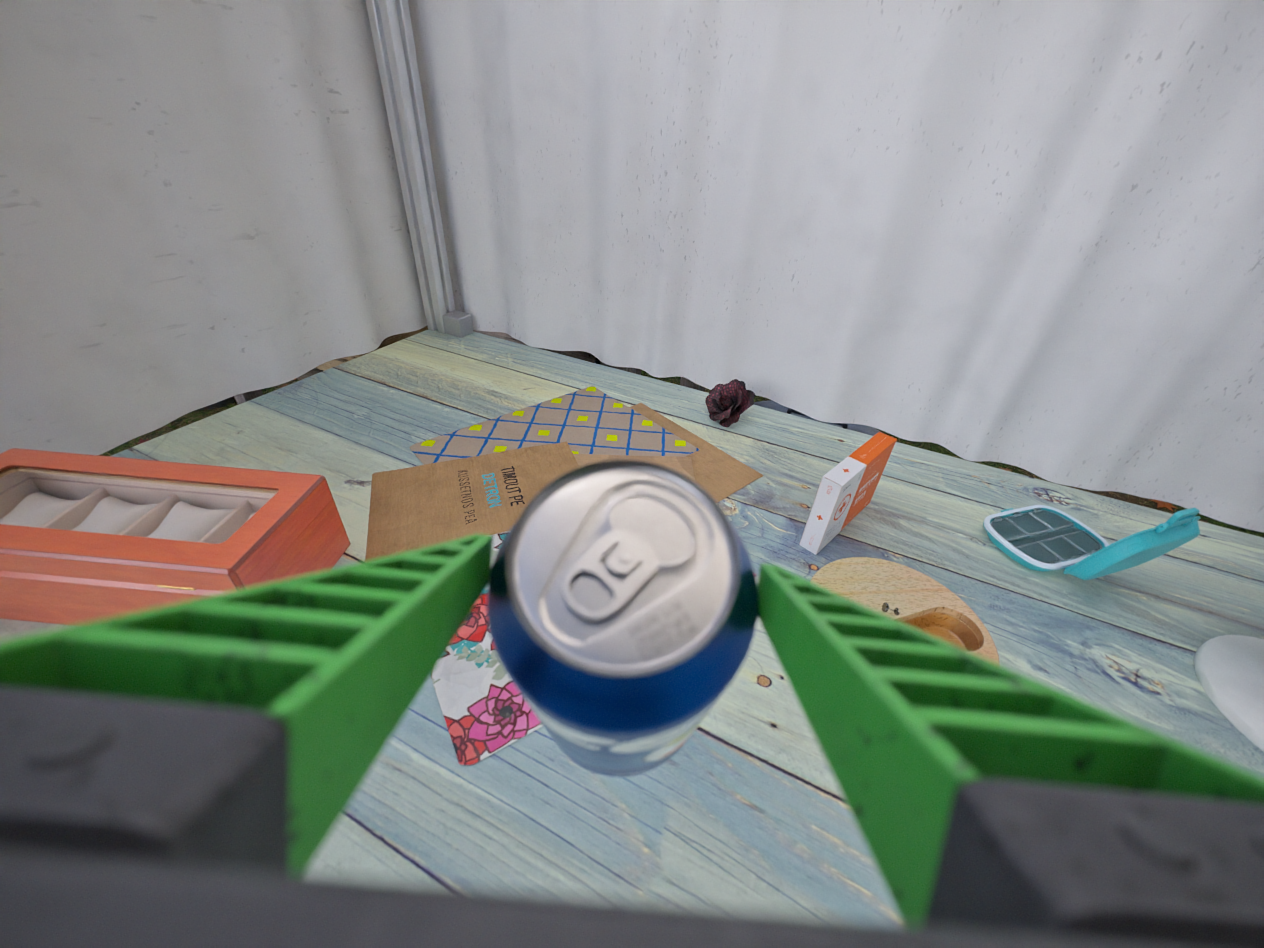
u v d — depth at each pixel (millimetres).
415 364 819
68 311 526
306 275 740
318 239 730
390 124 757
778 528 540
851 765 67
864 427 1159
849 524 553
